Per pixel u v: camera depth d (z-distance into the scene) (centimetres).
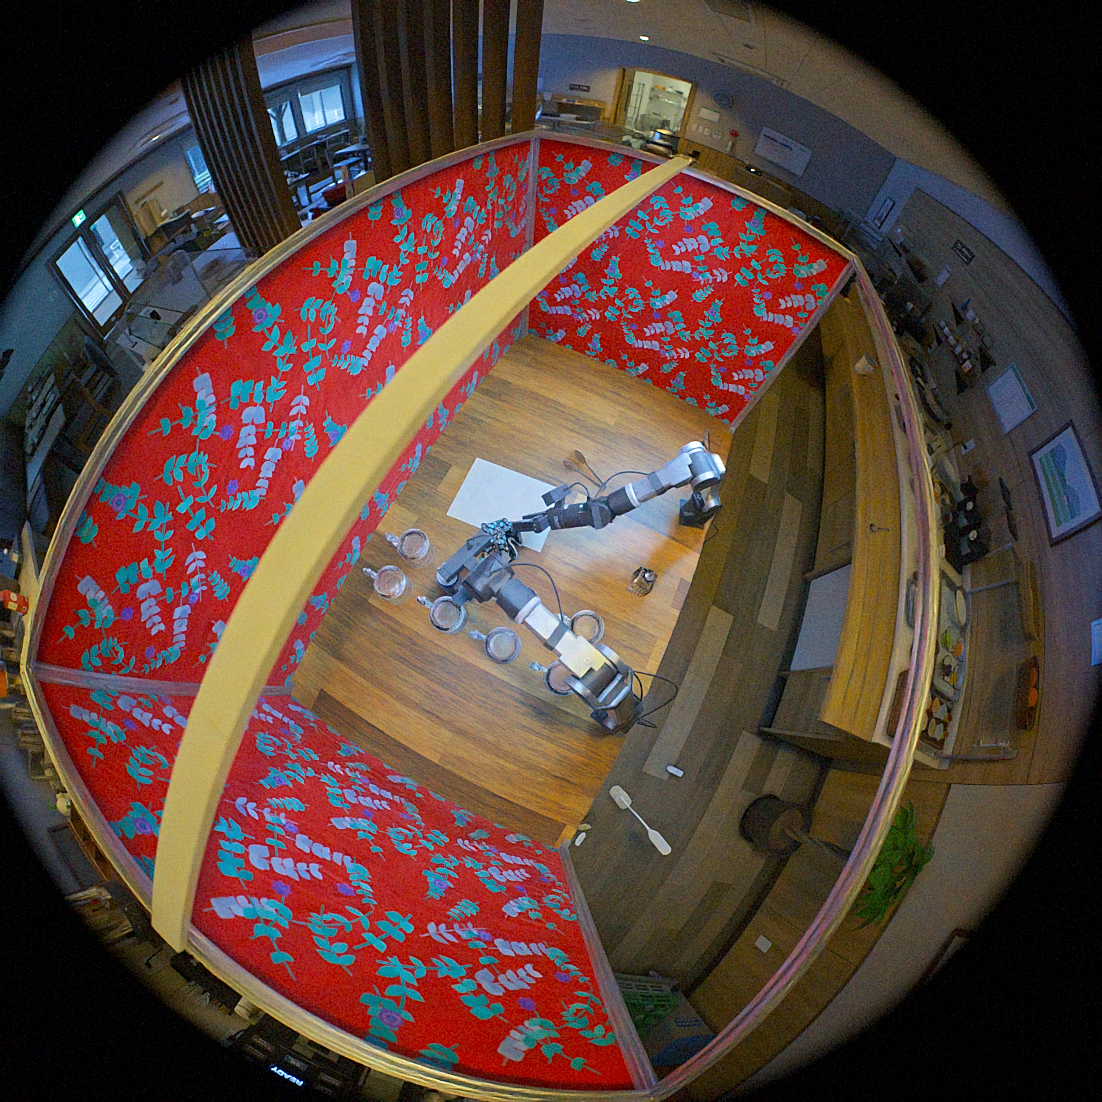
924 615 22.5
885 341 37.9
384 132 73.9
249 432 49.0
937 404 125.0
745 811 147.3
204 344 32.7
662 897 131.3
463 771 87.6
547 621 63.2
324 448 70.0
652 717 164.4
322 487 20.3
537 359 132.0
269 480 58.6
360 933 25.5
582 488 115.2
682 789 152.6
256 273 32.9
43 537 98.1
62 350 184.5
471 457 116.7
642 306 103.0
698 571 189.1
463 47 36.7
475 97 58.1
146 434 30.0
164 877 10.0
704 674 171.9
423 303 74.1
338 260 45.8
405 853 50.2
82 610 24.9
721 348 101.7
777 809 127.6
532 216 86.4
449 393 110.1
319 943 20.2
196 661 52.5
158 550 38.4
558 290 111.7
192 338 29.3
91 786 14.0
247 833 30.7
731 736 161.6
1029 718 35.4
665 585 106.8
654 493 81.0
